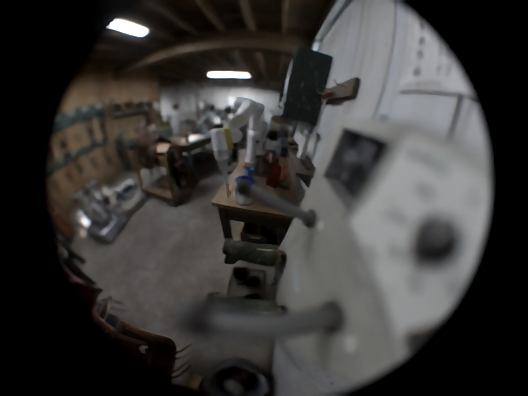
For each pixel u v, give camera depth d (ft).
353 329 0.237
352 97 0.982
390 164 0.342
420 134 0.208
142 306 1.282
